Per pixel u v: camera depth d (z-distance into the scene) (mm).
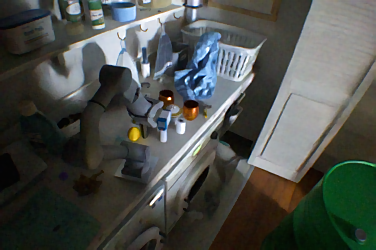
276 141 1782
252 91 1874
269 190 1900
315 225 894
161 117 953
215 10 1636
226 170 2032
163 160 967
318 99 1410
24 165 851
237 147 2255
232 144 2282
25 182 790
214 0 1593
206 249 1511
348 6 1017
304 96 1445
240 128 2191
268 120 1689
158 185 935
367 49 1093
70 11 725
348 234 766
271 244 1331
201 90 1302
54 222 716
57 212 744
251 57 1406
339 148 1824
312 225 920
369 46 1075
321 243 857
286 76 1411
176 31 1729
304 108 1492
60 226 710
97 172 901
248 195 1854
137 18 968
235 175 1997
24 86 925
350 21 1052
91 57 1171
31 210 747
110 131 1081
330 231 805
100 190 841
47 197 782
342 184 940
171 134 1090
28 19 628
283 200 1831
